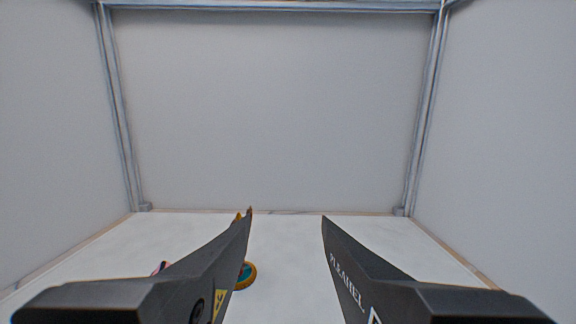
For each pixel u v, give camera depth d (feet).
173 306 0.171
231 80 1.954
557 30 1.037
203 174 2.192
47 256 1.438
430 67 1.831
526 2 1.175
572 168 0.974
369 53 1.888
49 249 1.449
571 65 0.984
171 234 1.806
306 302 1.168
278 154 2.132
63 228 1.538
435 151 1.876
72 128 1.590
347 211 2.290
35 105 1.355
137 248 1.610
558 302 1.016
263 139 2.094
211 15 1.820
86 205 1.712
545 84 1.082
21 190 1.291
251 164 2.161
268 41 1.869
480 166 1.437
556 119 1.035
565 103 1.003
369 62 1.907
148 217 2.095
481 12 1.450
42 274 1.337
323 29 1.842
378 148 2.110
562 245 1.005
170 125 2.064
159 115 2.040
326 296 1.209
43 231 1.412
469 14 1.547
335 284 0.310
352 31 1.844
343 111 2.019
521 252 1.178
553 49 1.052
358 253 0.260
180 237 1.764
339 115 2.029
